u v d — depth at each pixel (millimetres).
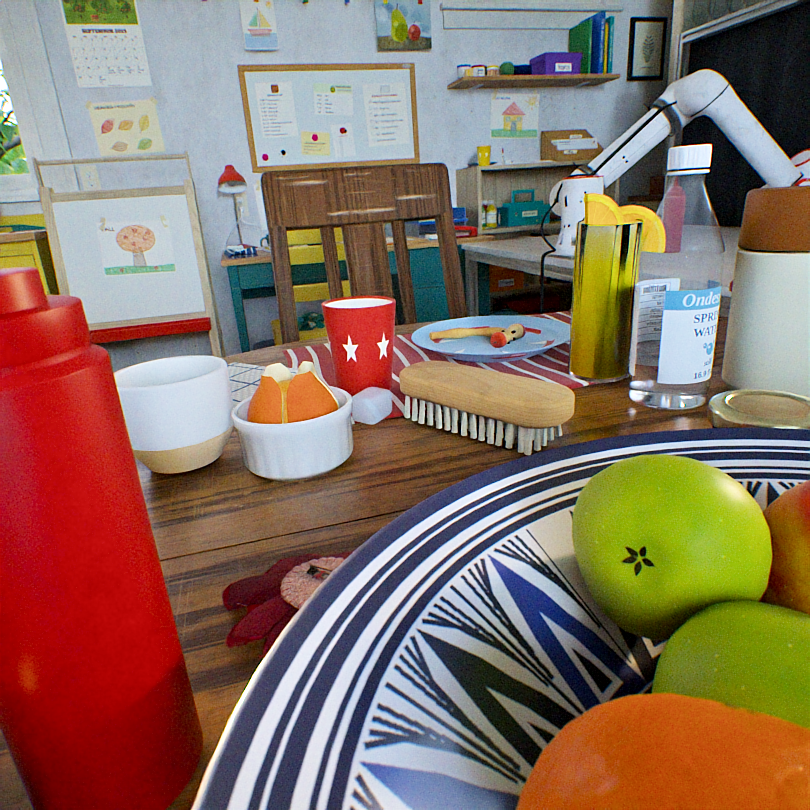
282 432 398
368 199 1145
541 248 2040
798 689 141
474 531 236
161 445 416
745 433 290
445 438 476
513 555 231
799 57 1975
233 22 2604
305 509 381
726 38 2249
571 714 191
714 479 194
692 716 109
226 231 2863
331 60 2759
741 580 182
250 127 2734
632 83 3204
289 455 407
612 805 97
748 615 164
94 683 167
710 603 183
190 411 416
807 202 446
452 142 3033
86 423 154
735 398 337
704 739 102
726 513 185
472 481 260
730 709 115
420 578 210
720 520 183
